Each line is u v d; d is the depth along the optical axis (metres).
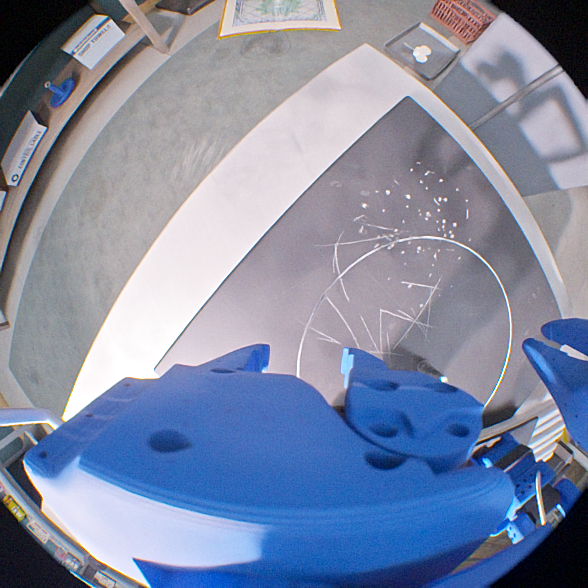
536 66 0.303
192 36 0.925
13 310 1.218
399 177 0.202
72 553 0.682
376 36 0.896
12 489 0.621
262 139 0.230
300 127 0.227
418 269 0.213
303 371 0.230
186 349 0.231
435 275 0.213
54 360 1.244
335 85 0.217
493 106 0.651
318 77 0.216
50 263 1.147
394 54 0.887
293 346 0.227
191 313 0.257
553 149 0.528
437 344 0.222
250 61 0.958
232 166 0.235
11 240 1.140
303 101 0.222
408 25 0.858
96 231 1.110
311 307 0.221
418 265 0.213
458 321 0.218
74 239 1.120
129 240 1.111
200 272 0.251
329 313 0.221
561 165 0.541
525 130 0.599
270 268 0.218
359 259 0.214
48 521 0.699
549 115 0.426
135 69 0.961
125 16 0.758
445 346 0.222
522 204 0.224
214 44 0.938
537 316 0.213
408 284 0.215
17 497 0.611
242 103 1.000
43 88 0.744
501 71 0.462
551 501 0.076
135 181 1.068
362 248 0.213
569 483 0.074
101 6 0.505
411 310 0.218
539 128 0.521
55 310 1.189
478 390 0.228
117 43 0.731
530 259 0.205
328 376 0.230
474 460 0.198
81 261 1.136
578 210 0.957
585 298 1.043
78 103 0.798
